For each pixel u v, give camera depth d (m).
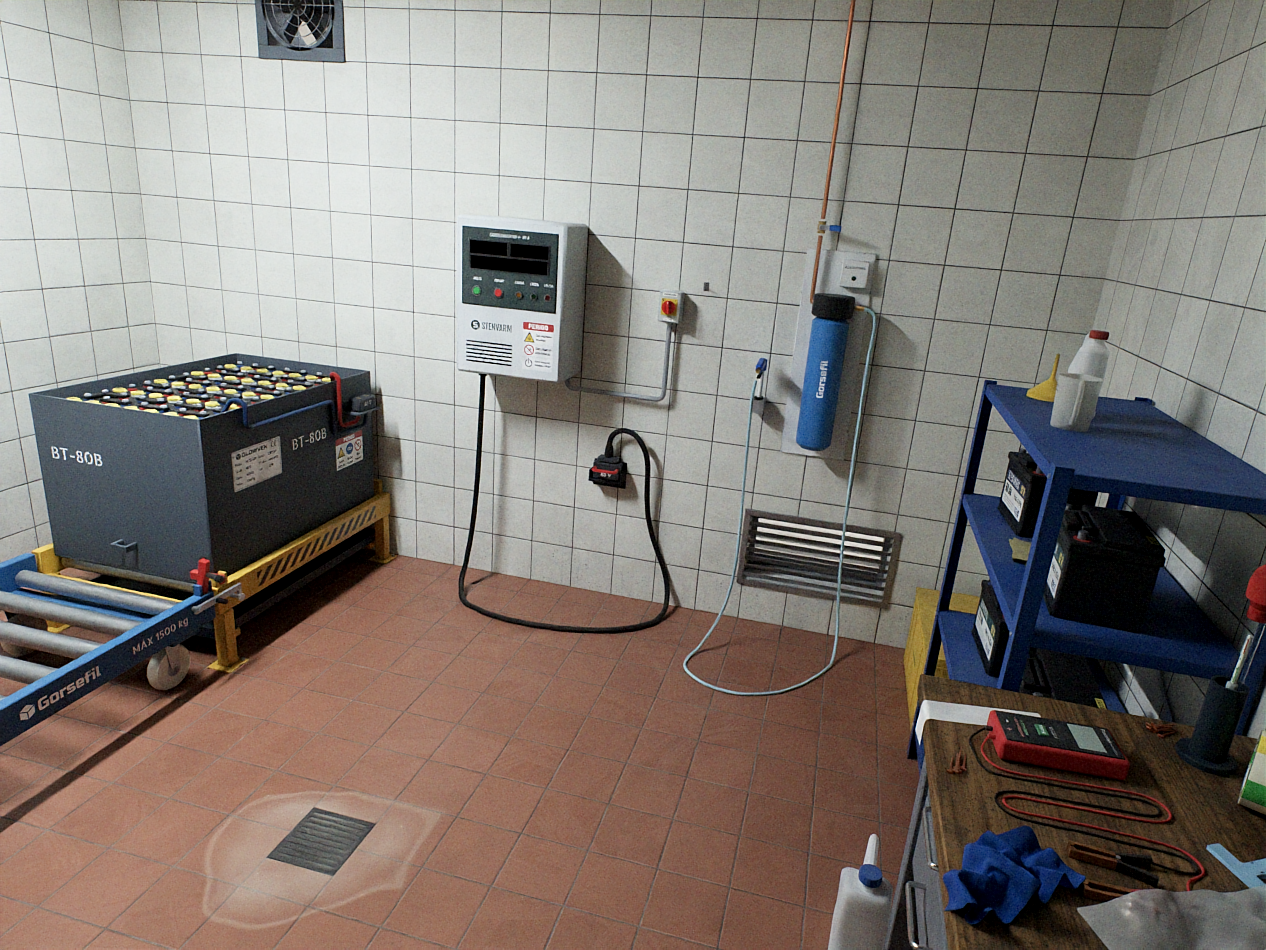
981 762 1.351
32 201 3.331
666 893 2.150
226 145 3.628
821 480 3.388
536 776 2.548
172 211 3.792
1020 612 1.623
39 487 3.543
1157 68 2.709
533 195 3.348
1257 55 1.994
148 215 3.830
